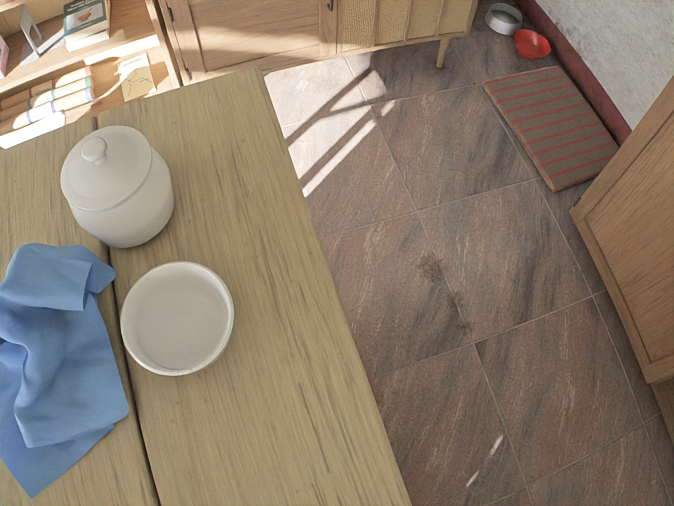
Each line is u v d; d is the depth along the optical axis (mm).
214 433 371
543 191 1631
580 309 1461
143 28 1416
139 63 1743
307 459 365
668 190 1047
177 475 356
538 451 1289
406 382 1373
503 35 1949
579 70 1798
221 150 476
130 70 1729
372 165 1657
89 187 366
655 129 1022
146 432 369
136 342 370
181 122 490
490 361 1397
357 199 1604
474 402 1349
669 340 1162
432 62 1861
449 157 1676
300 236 440
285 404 382
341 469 362
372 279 1495
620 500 1216
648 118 1034
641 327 1280
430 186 1628
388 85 1804
